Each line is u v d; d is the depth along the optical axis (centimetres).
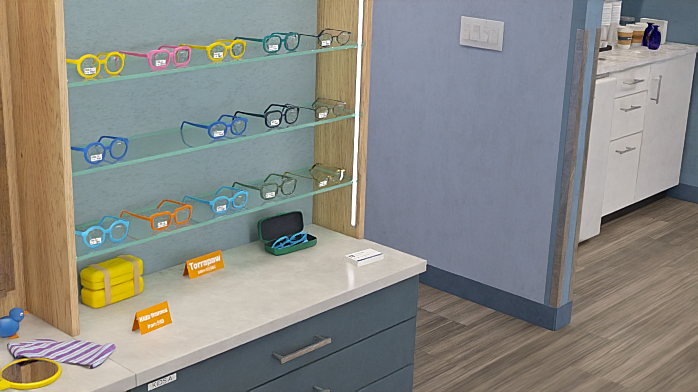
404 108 441.6
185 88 239.7
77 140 220.9
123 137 229.7
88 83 199.5
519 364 381.5
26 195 211.4
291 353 226.5
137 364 199.5
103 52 220.7
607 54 523.4
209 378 214.0
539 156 399.0
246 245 265.3
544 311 411.7
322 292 237.1
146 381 198.4
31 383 188.3
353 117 264.8
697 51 559.8
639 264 486.9
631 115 523.4
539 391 361.7
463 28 411.1
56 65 193.4
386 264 255.7
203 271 245.1
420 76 432.0
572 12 376.5
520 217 411.0
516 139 404.8
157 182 239.9
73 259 205.7
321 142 274.8
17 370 193.3
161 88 234.5
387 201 459.5
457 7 411.7
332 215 277.5
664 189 574.4
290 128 244.1
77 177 223.1
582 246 508.4
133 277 229.2
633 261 490.5
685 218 557.2
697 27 563.4
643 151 543.4
